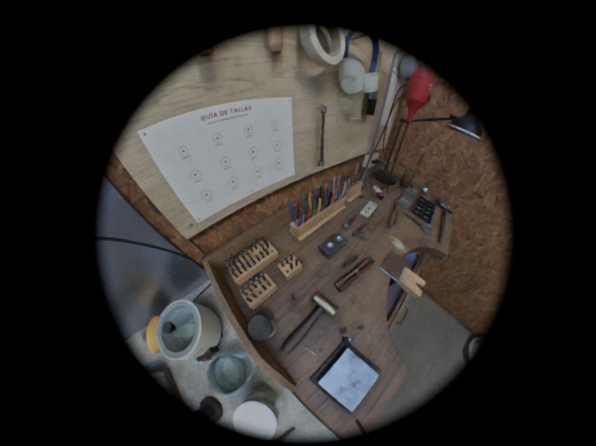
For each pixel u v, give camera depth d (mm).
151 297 248
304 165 383
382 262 407
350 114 363
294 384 204
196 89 119
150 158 132
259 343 248
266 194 353
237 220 355
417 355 781
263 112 210
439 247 439
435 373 649
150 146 122
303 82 212
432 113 467
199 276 350
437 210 595
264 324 251
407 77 332
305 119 282
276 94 201
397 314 463
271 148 276
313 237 475
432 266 957
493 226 468
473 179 475
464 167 488
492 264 528
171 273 271
